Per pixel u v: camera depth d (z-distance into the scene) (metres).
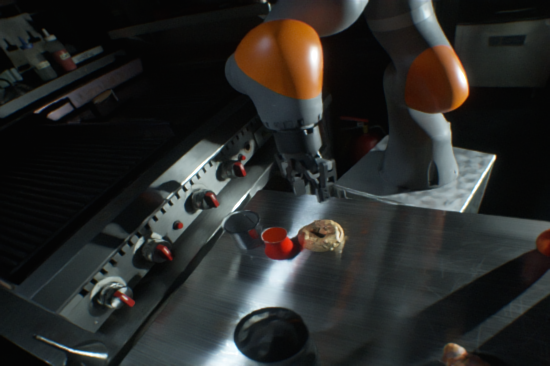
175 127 0.832
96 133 0.960
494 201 1.537
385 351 0.499
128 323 0.639
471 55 2.131
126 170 0.761
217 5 1.105
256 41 0.469
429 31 0.664
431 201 0.950
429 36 0.669
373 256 0.655
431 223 0.688
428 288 0.571
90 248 0.550
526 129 1.935
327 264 0.663
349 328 0.545
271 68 0.482
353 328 0.544
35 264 0.578
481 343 0.472
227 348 0.560
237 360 0.538
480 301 0.527
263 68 0.486
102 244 0.563
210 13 1.077
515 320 0.487
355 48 2.587
